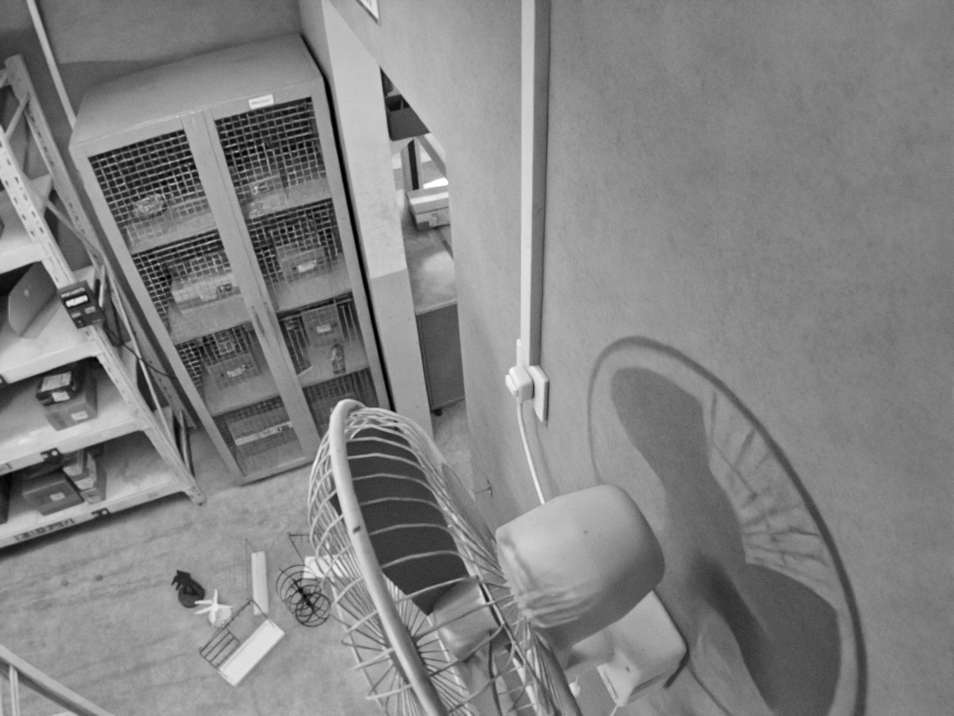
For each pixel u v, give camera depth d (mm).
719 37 348
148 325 2801
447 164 962
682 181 431
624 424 644
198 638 2494
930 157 248
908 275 280
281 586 2462
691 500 555
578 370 718
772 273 374
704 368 477
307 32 2136
